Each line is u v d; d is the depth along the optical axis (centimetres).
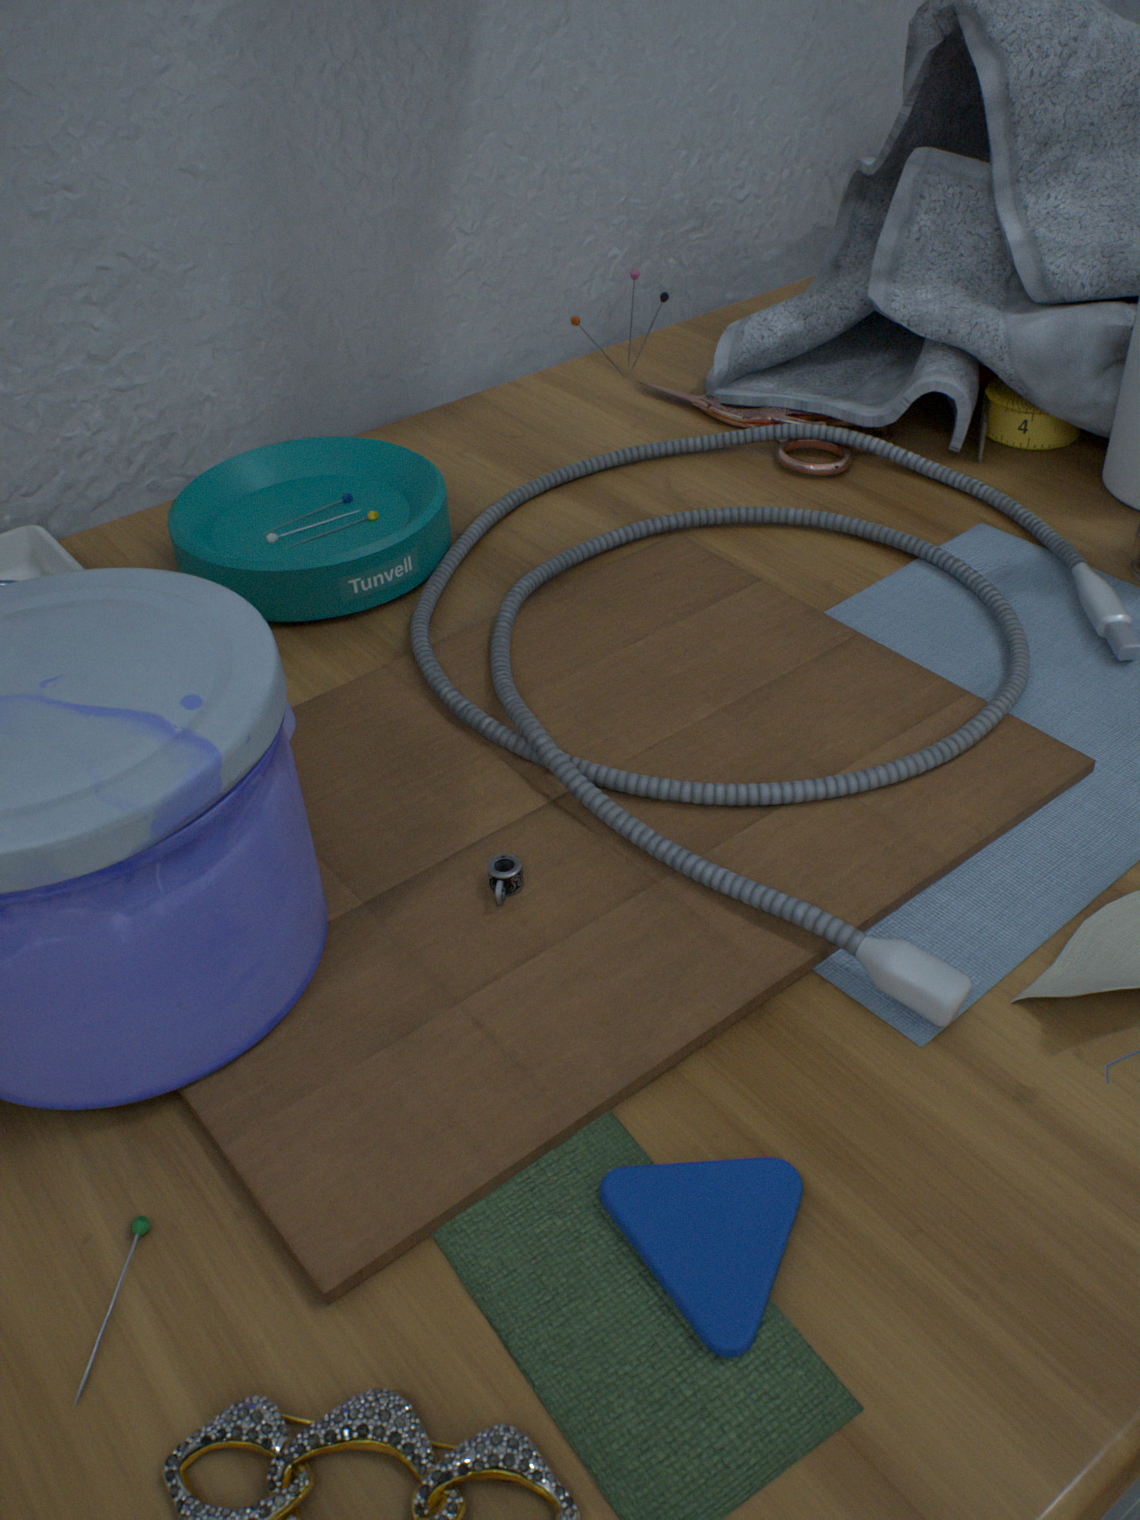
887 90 68.2
